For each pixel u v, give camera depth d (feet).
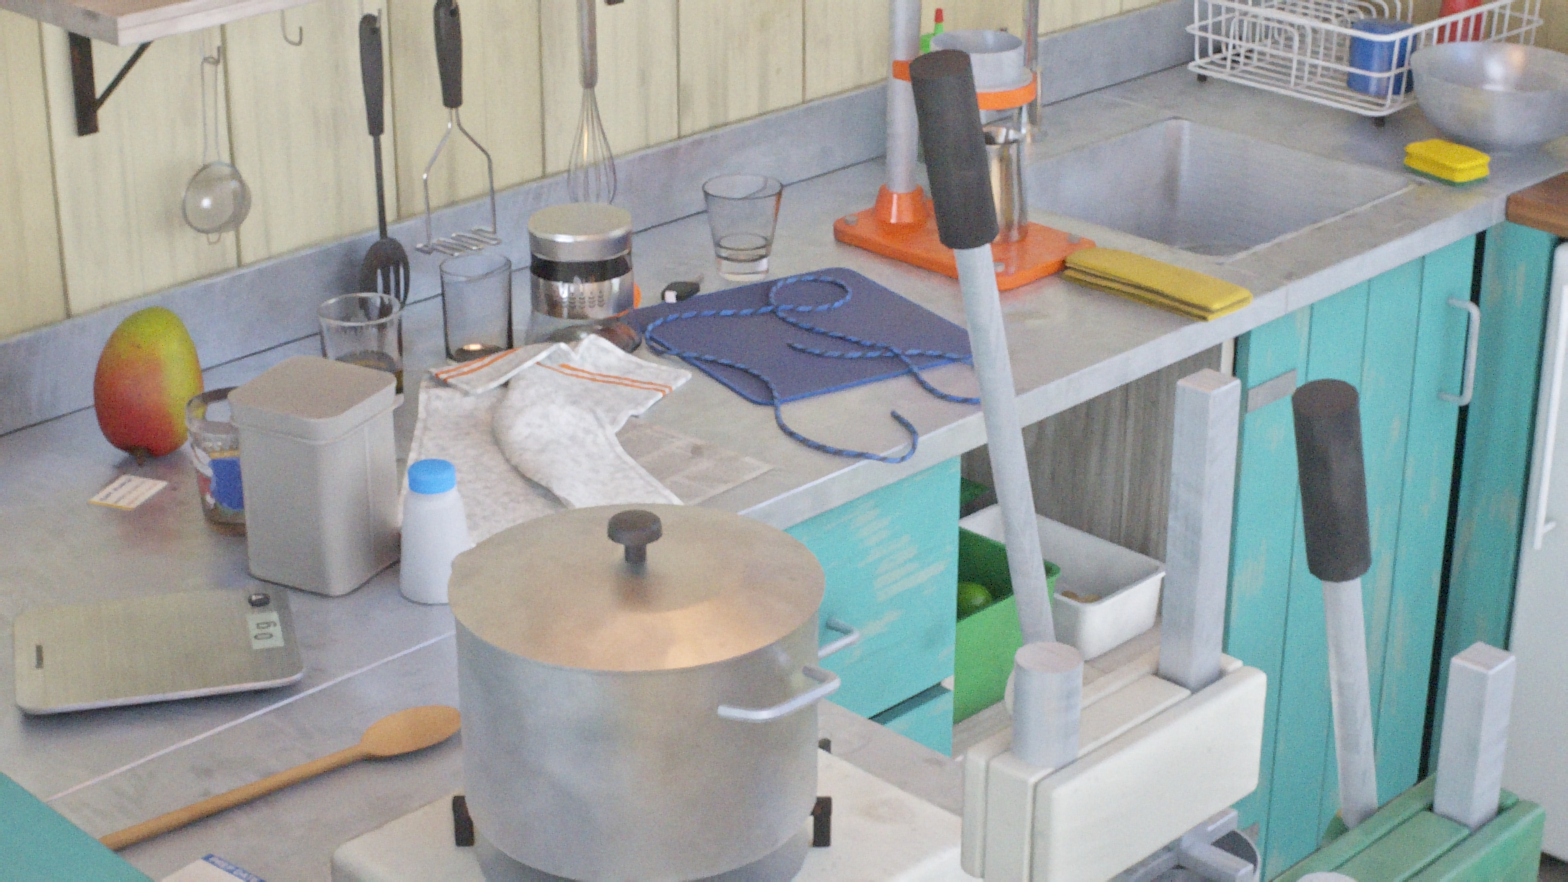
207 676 6.752
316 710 6.719
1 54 7.993
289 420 7.103
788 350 8.901
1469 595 11.262
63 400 8.410
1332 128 11.247
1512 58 11.279
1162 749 4.613
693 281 9.483
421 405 8.425
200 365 8.756
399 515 7.725
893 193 9.946
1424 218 10.194
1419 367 10.498
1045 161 10.817
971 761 4.544
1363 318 10.085
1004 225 9.707
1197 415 4.568
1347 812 4.478
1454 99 10.748
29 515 7.753
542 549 5.492
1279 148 11.034
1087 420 10.132
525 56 9.476
